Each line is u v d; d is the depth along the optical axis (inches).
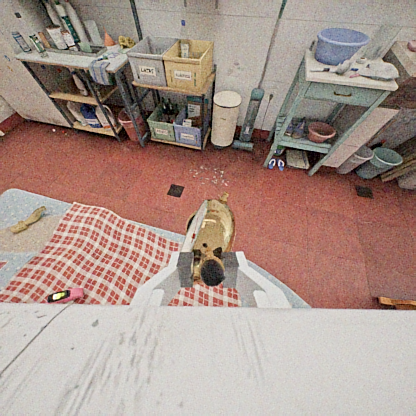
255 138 76.63
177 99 72.01
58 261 16.14
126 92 76.02
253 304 2.72
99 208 19.05
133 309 2.22
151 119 69.30
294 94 58.36
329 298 44.18
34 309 2.28
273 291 2.72
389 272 47.25
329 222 55.18
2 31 50.11
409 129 57.61
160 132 70.27
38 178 66.02
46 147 75.01
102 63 48.45
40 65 57.91
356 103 41.57
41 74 61.79
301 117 64.12
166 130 68.43
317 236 52.80
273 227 54.49
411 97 39.73
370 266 48.12
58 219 18.46
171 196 61.07
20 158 71.67
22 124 83.77
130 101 79.47
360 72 39.34
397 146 62.32
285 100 59.44
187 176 65.69
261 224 55.07
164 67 49.38
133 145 75.08
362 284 45.79
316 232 53.48
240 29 48.44
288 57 50.66
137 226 17.88
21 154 72.91
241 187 62.73
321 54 41.74
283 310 2.13
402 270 47.49
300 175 65.36
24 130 81.32
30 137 78.62
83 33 56.01
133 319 2.06
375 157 57.29
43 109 72.97
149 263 15.96
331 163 61.36
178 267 3.49
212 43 50.63
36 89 64.37
